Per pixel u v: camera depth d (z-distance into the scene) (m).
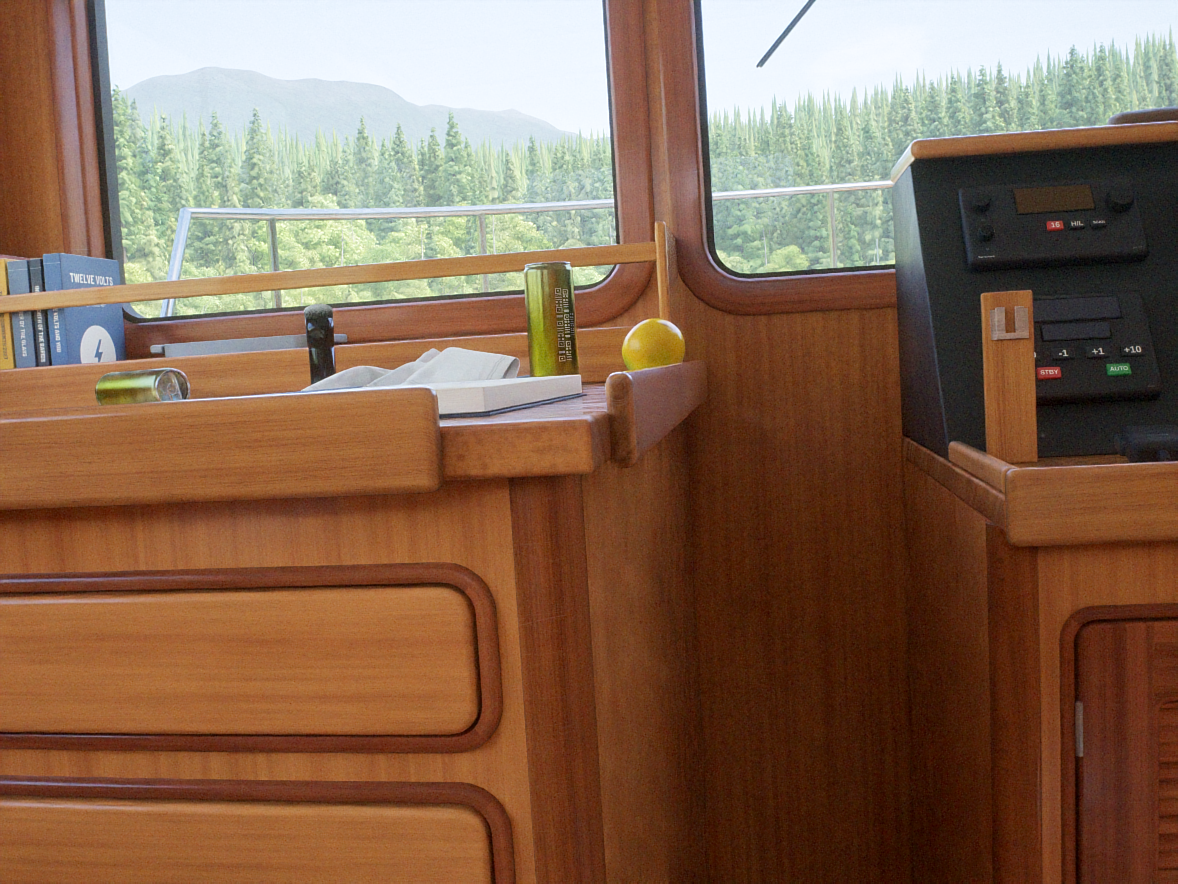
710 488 1.601
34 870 0.673
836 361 1.558
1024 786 0.929
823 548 1.583
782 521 1.589
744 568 1.603
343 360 1.460
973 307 1.232
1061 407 1.164
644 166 1.564
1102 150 1.293
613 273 1.589
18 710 0.664
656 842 0.962
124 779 0.667
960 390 1.192
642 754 0.892
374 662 0.625
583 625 0.634
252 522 0.641
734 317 1.575
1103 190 1.244
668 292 1.390
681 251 1.566
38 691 0.661
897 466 1.558
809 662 1.600
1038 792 0.926
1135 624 0.895
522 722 0.627
